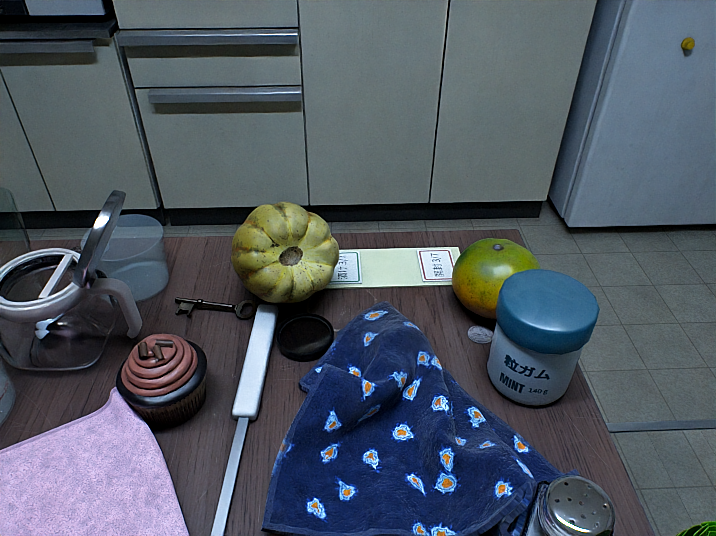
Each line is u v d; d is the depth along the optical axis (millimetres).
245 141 1632
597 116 1550
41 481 390
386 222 1860
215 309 533
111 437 416
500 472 365
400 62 1508
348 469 401
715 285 1625
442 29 1459
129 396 409
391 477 392
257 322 501
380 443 418
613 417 1277
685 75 1469
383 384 409
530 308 408
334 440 404
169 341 416
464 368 479
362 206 1824
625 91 1490
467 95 1574
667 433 1246
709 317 1525
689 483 1155
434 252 596
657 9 1362
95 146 1622
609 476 403
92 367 478
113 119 1573
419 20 1442
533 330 396
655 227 1843
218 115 1579
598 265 1692
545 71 1541
